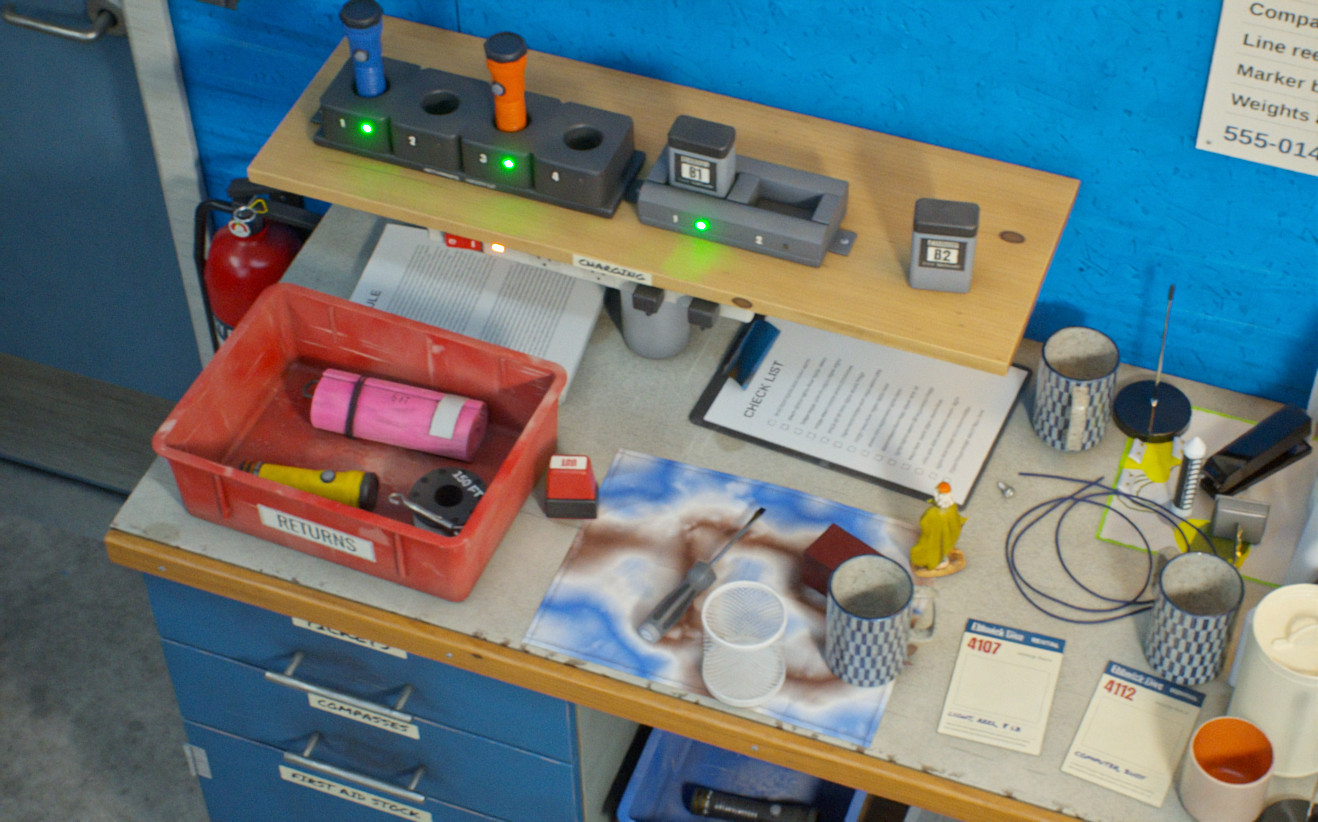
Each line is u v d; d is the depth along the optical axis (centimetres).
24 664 357.1
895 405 266.1
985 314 241.0
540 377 256.1
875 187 253.6
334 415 260.1
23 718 350.6
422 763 267.9
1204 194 250.2
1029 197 252.5
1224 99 240.0
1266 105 238.7
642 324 267.3
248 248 293.4
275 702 269.8
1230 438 263.2
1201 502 257.1
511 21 267.3
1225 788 224.1
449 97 255.6
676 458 261.6
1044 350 256.2
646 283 246.4
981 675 241.8
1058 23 241.4
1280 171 244.7
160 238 329.2
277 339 265.9
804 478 259.6
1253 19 232.2
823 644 244.6
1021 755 235.7
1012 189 253.3
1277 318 258.7
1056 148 252.8
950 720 238.2
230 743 280.1
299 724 271.4
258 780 284.1
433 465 260.4
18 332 356.8
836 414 265.2
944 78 251.5
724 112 261.7
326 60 282.0
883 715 238.9
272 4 278.6
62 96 315.3
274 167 255.8
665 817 279.9
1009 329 239.6
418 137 251.4
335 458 261.1
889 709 239.3
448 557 241.6
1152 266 259.7
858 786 237.2
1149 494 257.9
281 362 268.1
